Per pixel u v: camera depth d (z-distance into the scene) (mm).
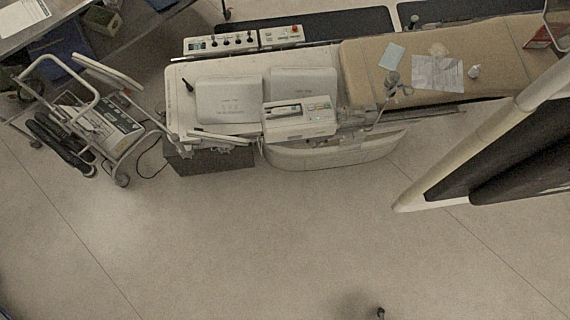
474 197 1177
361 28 3197
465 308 2461
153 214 2680
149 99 2991
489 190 1093
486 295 2488
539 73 2060
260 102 2031
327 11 3274
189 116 2065
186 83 2074
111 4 2694
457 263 2557
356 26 3205
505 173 1020
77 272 2549
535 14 2196
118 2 2717
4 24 2179
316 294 2494
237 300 2484
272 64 2175
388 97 1515
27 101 2183
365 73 2065
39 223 2662
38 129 2063
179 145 1860
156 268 2555
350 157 2576
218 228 2644
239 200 2711
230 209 2689
